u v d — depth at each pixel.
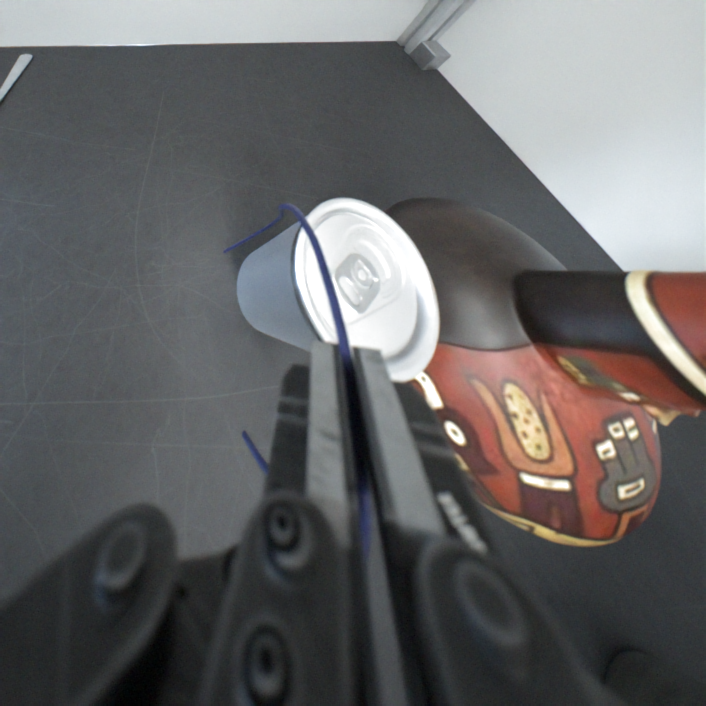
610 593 0.156
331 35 0.456
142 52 0.372
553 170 0.335
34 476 0.147
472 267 0.134
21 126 0.274
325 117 0.354
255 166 0.291
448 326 0.123
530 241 0.153
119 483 0.151
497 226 0.156
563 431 0.102
